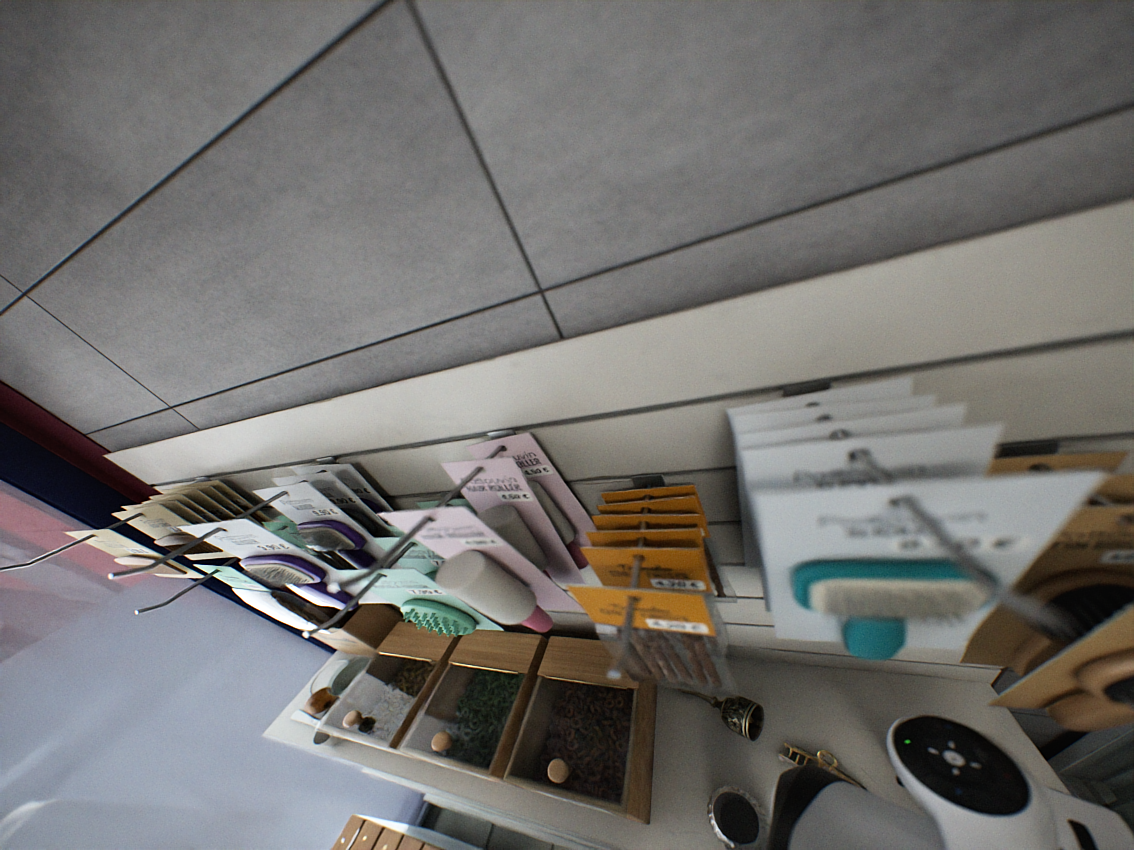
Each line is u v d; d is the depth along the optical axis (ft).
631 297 0.909
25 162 1.014
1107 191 0.621
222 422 1.686
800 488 0.731
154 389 1.624
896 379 0.794
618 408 1.069
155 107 0.849
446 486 1.534
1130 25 0.511
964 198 0.664
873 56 0.577
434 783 1.895
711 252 0.807
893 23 0.552
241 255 1.067
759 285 0.830
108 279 1.241
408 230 0.915
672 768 1.685
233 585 1.690
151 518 1.764
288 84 0.765
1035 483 0.458
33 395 1.896
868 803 0.938
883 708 1.676
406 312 1.078
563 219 0.825
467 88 0.708
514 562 1.019
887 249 0.737
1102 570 0.765
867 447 0.641
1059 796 0.986
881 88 0.598
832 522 0.583
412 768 1.991
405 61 0.701
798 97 0.624
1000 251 0.654
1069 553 0.767
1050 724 1.941
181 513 1.772
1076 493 0.458
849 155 0.658
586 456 1.233
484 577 0.908
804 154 0.670
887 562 0.613
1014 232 0.633
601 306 0.941
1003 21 0.531
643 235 0.812
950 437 0.598
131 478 2.328
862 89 0.603
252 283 1.126
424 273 0.983
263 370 1.384
